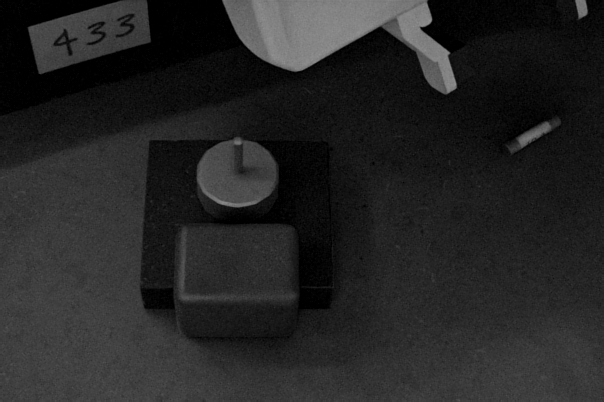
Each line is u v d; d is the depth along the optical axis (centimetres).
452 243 41.6
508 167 43.4
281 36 33.2
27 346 37.6
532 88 45.3
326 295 38.5
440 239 41.6
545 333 40.6
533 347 40.3
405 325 39.9
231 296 35.6
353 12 34.2
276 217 38.8
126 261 39.5
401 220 41.7
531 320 40.7
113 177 40.8
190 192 38.7
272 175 37.9
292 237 36.8
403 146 43.1
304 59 34.4
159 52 42.1
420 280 40.8
